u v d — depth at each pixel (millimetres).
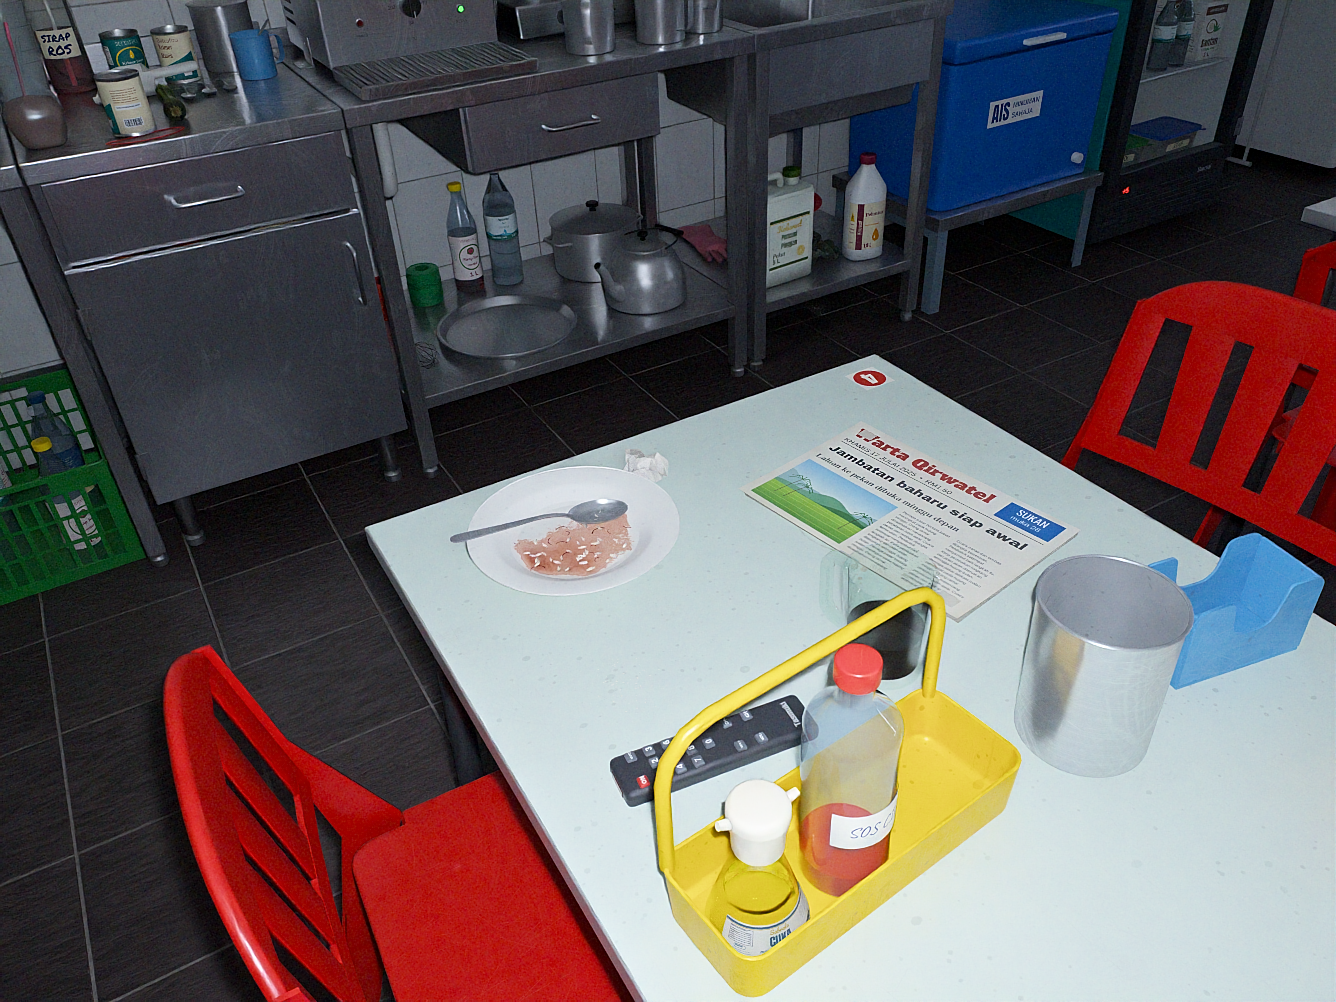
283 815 962
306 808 1051
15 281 2474
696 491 1162
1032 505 1115
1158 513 2329
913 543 1059
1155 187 3461
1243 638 885
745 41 2403
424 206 2880
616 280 2735
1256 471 2029
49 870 1689
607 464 1214
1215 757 834
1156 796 806
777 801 655
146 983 1526
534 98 2229
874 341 3052
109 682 2033
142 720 1947
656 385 2895
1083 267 3408
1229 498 1417
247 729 978
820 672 928
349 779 1136
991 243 3602
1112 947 708
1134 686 761
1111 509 1104
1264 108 4042
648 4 2319
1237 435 1392
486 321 2759
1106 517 1093
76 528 2282
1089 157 3333
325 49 2189
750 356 2917
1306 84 3884
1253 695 886
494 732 886
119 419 2694
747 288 2815
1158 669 756
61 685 2032
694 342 3096
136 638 2133
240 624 2154
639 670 939
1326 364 1289
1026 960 703
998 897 742
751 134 2568
